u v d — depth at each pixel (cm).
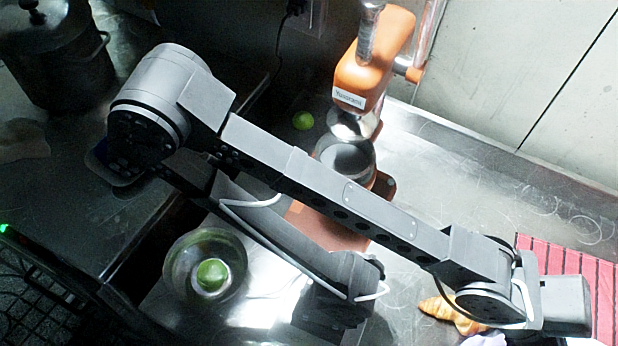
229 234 83.0
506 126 93.3
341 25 94.8
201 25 117.3
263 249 87.2
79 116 95.3
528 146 94.4
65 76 88.5
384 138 102.4
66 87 90.5
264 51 112.8
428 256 48.5
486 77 86.9
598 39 71.8
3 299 165.8
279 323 78.6
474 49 83.7
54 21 84.7
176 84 39.2
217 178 51.9
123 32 109.3
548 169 91.0
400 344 78.7
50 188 85.9
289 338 77.3
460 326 78.4
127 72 102.4
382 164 98.6
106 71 96.6
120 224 82.5
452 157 100.2
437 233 49.6
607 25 69.9
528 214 93.2
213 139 41.6
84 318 163.2
